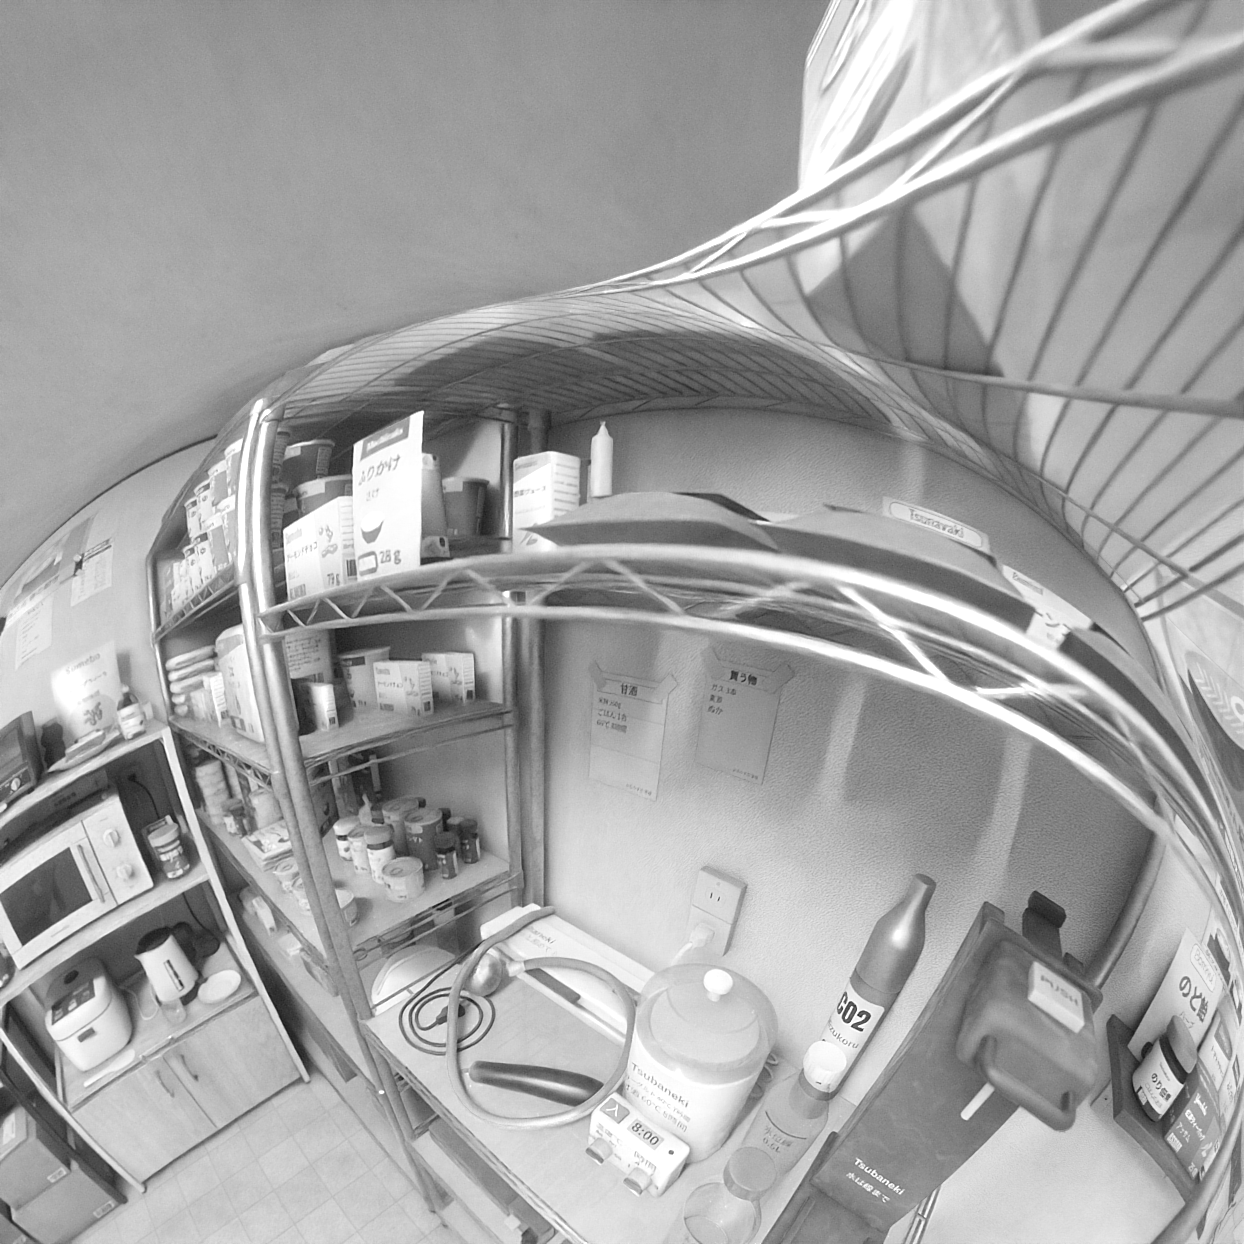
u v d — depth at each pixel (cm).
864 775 47.5
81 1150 121.6
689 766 63.3
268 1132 159.4
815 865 57.7
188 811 101.1
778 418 25.5
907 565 13.4
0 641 41.5
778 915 65.3
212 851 144.4
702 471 37.0
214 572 47.5
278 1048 158.5
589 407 36.6
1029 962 26.5
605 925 92.1
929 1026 37.4
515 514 32.6
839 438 23.3
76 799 92.9
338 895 82.7
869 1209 51.6
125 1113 120.9
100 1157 135.2
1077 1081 20.2
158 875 114.3
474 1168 95.1
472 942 132.1
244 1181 144.9
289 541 32.3
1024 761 33.3
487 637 74.4
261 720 49.7
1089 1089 19.6
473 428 47.6
